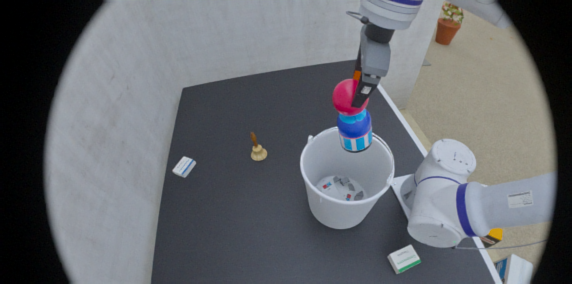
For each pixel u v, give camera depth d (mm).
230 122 1289
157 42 1335
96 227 668
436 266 789
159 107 1275
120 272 731
